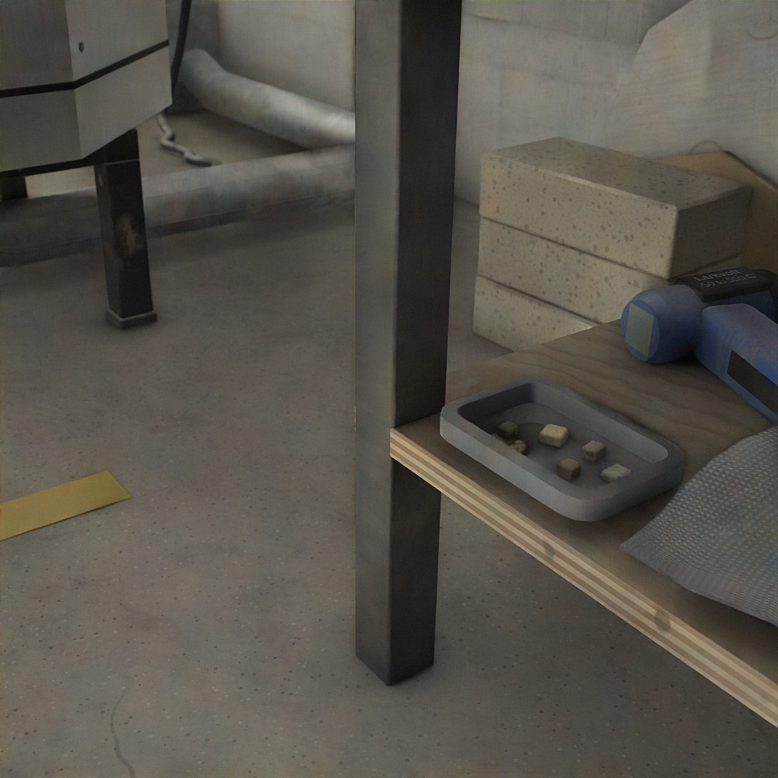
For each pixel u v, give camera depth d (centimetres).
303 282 123.4
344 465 86.7
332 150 141.7
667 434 55.4
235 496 82.3
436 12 47.3
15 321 112.1
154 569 73.7
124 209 105.6
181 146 173.1
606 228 93.1
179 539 77.0
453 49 48.6
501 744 59.6
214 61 195.7
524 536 48.7
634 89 117.2
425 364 55.2
